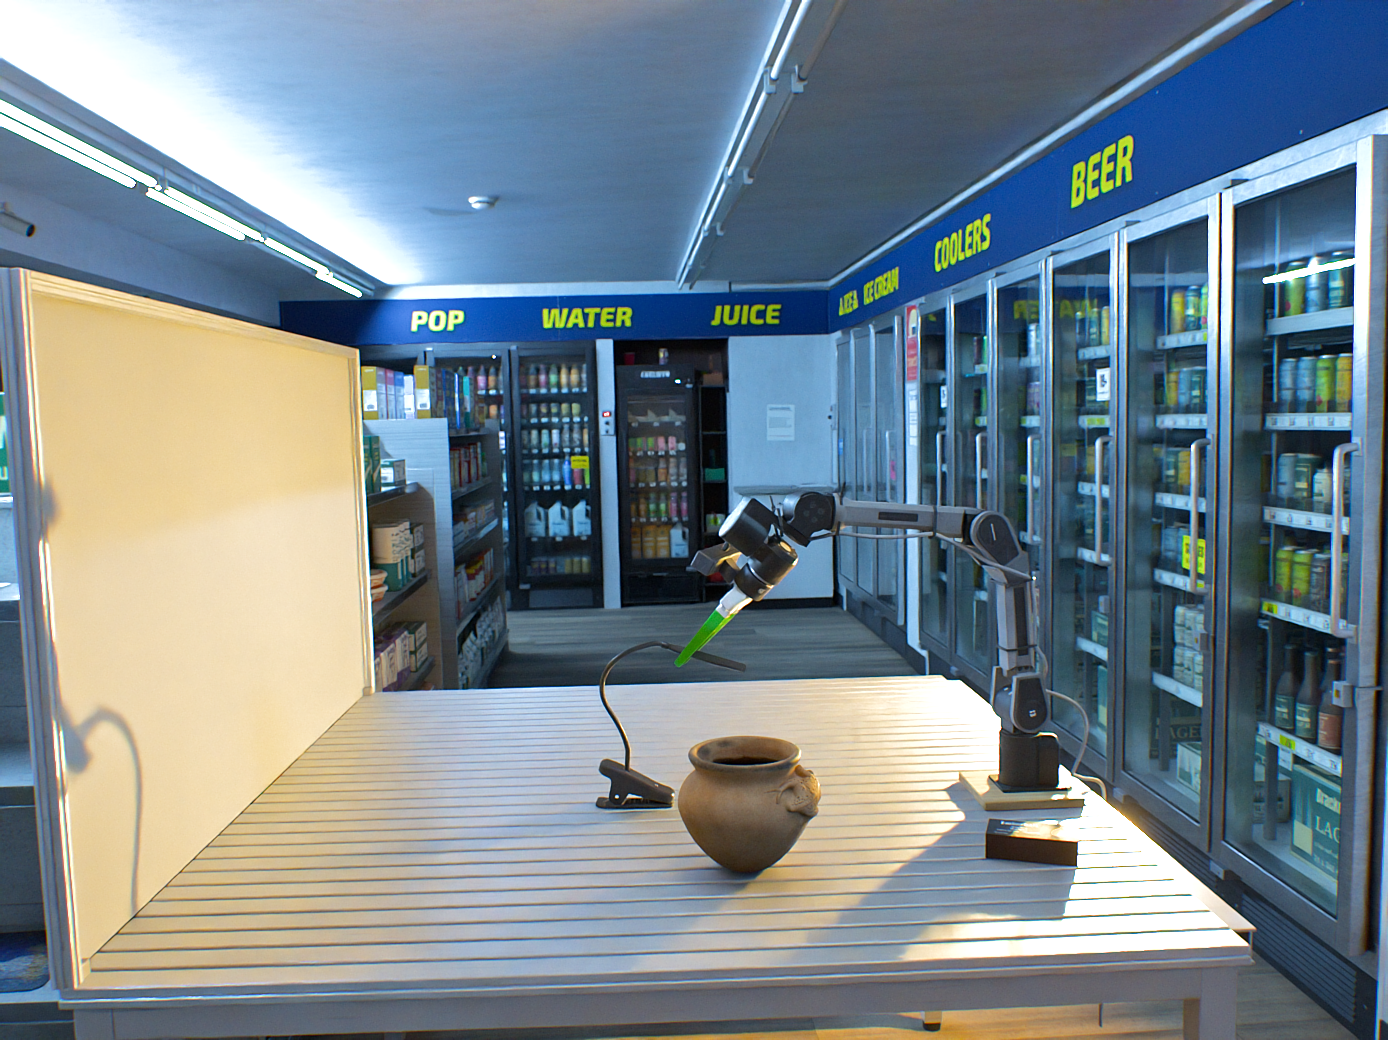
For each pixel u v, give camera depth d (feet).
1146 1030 8.664
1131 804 12.246
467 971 4.132
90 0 8.967
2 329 3.829
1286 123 8.922
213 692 5.581
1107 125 12.192
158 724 4.949
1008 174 15.395
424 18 9.617
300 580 7.017
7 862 7.133
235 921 4.591
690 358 31.160
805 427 28.929
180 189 15.427
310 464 7.288
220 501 5.742
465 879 4.976
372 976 4.107
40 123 11.539
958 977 4.134
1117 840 5.263
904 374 21.376
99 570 4.456
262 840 5.498
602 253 23.437
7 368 3.843
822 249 23.605
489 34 10.062
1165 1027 8.698
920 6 9.615
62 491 4.188
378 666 12.035
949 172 16.315
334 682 7.699
